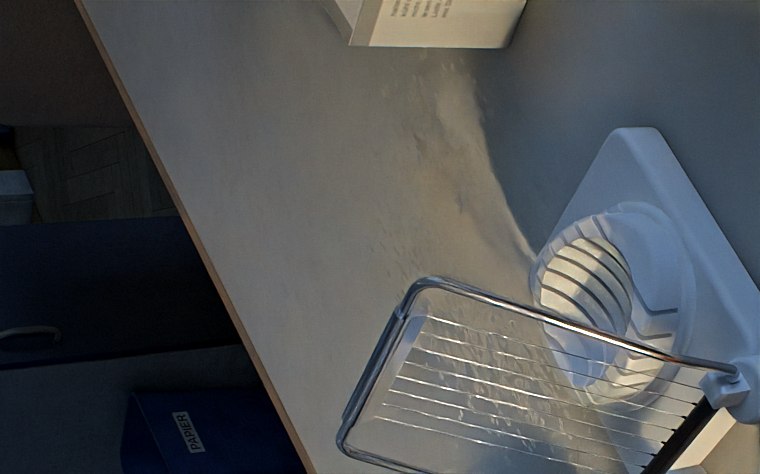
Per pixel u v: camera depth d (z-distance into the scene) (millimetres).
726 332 385
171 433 2629
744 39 382
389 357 360
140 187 3393
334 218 608
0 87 1766
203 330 2746
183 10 719
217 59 691
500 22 465
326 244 619
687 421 386
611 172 417
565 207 463
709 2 391
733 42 386
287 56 624
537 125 470
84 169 3749
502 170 492
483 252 509
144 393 2685
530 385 497
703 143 402
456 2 449
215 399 2741
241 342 2781
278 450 2704
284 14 620
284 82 630
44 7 1681
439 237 535
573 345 431
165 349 2689
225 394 2762
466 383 534
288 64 624
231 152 693
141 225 2888
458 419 543
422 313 352
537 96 468
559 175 464
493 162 496
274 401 695
